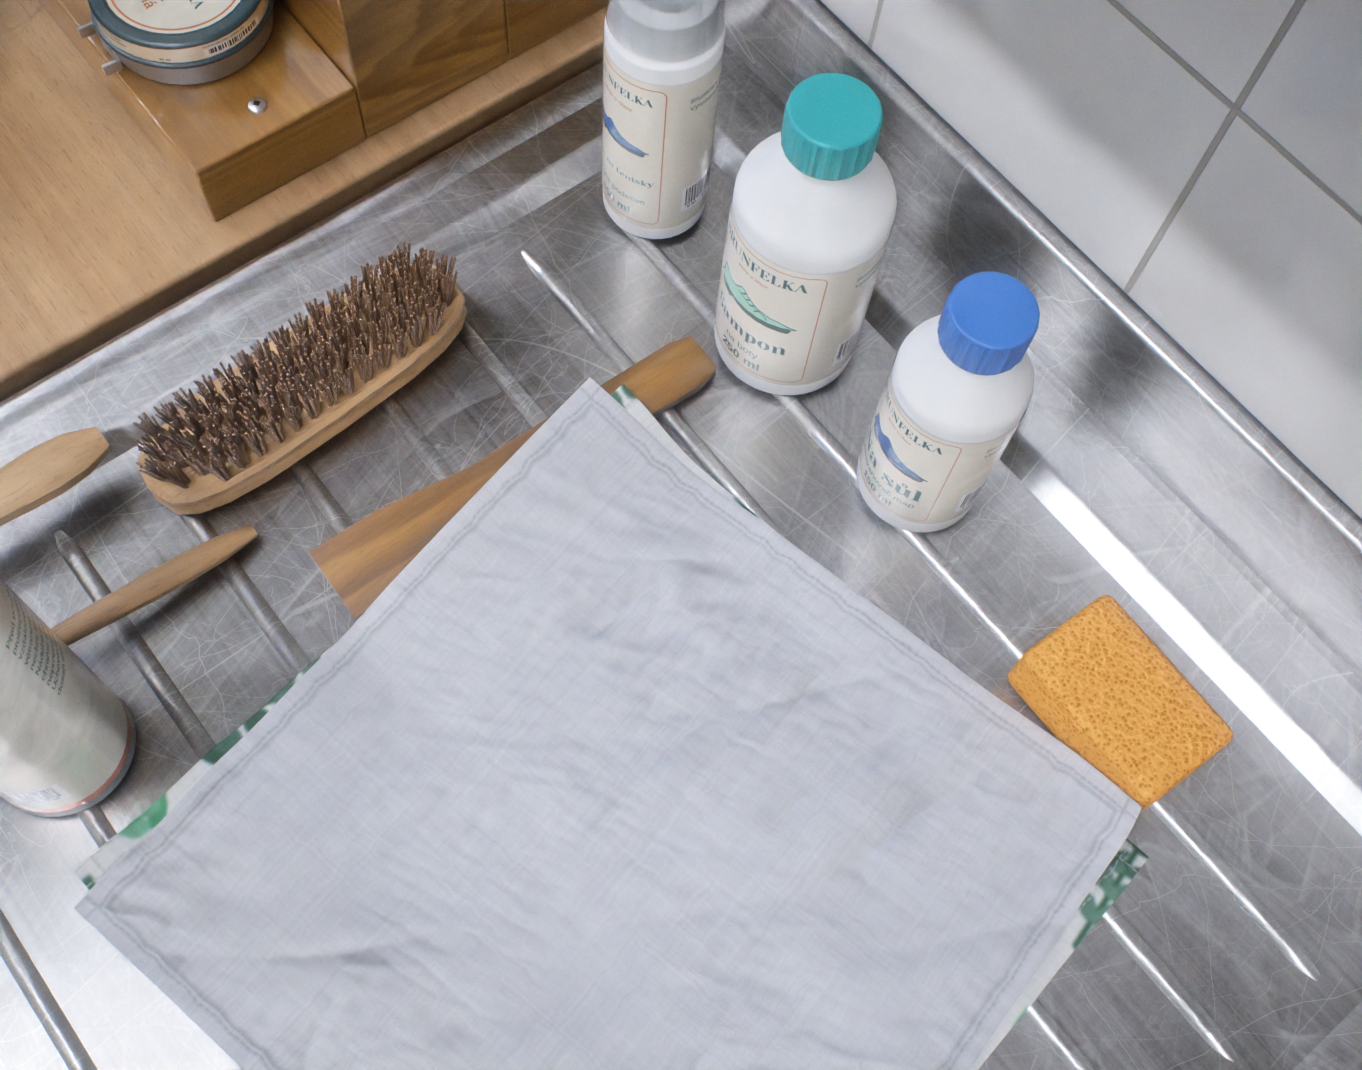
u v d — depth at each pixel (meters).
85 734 0.486
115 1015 0.498
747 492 0.591
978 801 0.541
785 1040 0.502
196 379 0.593
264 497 0.580
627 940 0.513
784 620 0.567
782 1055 0.500
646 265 0.635
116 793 0.529
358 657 0.551
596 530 0.577
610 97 0.570
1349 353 0.484
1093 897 0.529
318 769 0.532
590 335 0.618
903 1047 0.503
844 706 0.554
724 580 0.572
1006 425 0.509
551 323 0.621
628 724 0.545
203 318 0.604
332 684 0.545
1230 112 0.466
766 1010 0.506
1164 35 0.470
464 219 0.632
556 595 0.565
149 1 0.598
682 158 0.589
